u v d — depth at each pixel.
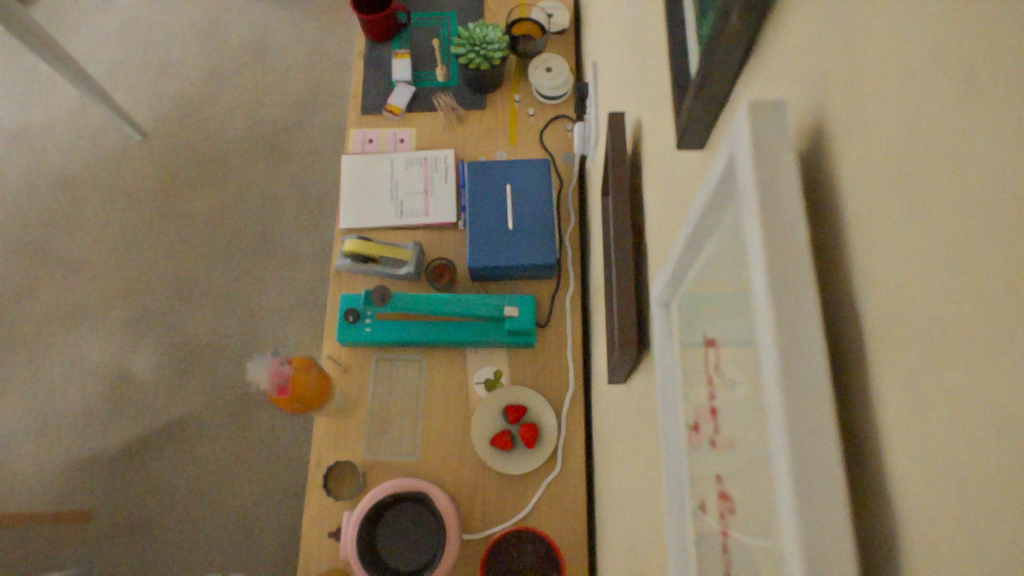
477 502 0.978
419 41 1.260
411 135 1.193
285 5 2.301
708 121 0.378
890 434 0.200
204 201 2.046
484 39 1.128
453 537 0.890
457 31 1.266
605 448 0.873
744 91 0.334
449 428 1.015
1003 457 0.153
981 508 0.161
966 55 0.167
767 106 0.244
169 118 2.152
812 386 0.209
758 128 0.241
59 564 1.698
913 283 0.189
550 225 1.043
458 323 1.020
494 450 0.993
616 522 0.769
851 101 0.226
